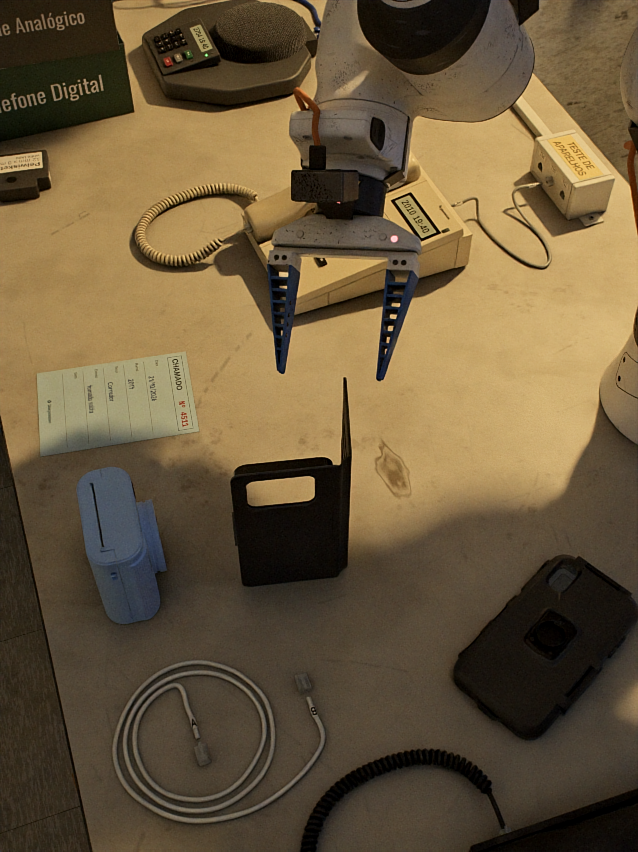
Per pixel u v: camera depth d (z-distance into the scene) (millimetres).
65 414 992
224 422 987
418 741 792
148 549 815
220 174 1223
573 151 1176
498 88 813
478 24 734
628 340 969
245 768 778
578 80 1928
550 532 911
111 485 823
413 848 742
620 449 969
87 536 793
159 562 830
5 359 1037
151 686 819
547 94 1328
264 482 943
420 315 1078
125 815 756
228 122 1288
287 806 760
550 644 826
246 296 1095
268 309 1083
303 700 812
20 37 1170
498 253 1138
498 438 976
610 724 801
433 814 757
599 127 2037
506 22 771
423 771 777
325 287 1060
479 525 915
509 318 1076
